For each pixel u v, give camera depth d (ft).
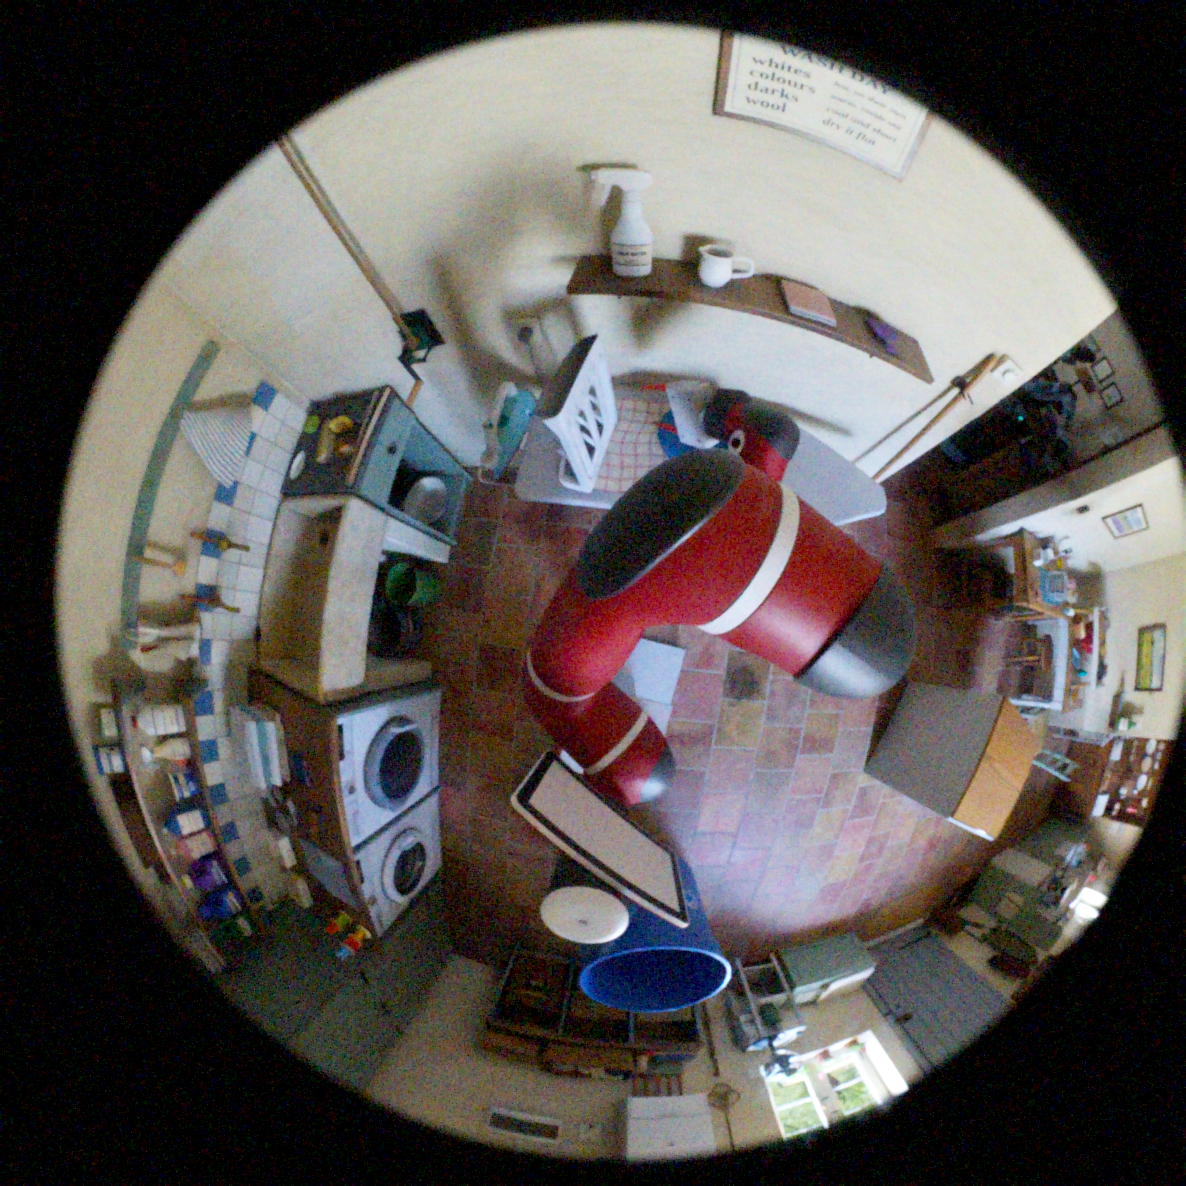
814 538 0.526
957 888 4.247
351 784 2.866
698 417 1.963
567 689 1.176
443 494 5.514
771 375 2.615
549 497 2.827
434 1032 1.722
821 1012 2.527
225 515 2.103
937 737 3.812
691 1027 2.712
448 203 0.995
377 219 0.914
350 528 3.034
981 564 4.467
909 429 2.611
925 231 0.614
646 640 5.489
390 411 3.176
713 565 0.528
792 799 5.128
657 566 0.568
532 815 0.908
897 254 0.917
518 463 5.377
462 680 5.503
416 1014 2.019
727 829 5.098
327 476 2.962
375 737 3.582
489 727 5.403
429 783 4.920
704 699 5.399
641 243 1.286
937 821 4.810
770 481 0.550
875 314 1.509
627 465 2.839
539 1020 2.900
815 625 0.546
